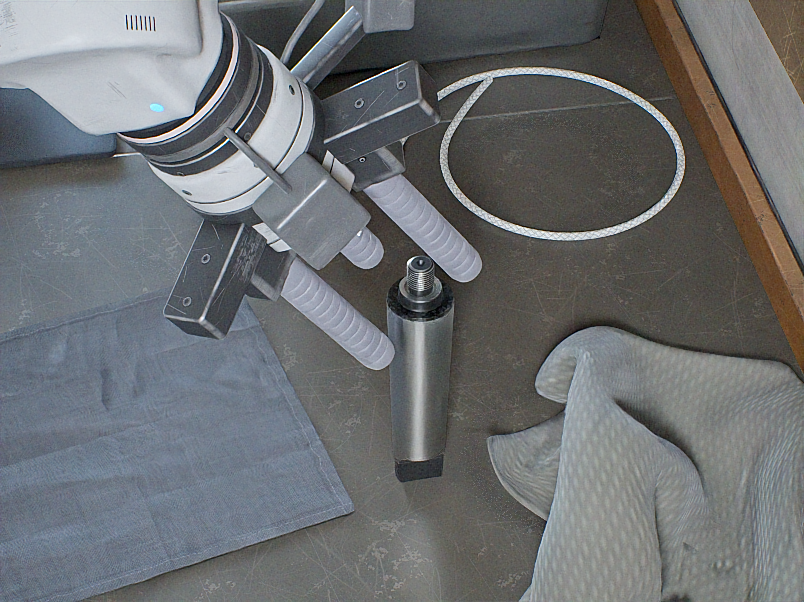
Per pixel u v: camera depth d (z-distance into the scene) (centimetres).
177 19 65.4
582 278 103.8
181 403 96.6
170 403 96.7
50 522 90.8
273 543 90.1
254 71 71.7
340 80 117.1
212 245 75.2
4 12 63.7
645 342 98.1
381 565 89.1
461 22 115.9
